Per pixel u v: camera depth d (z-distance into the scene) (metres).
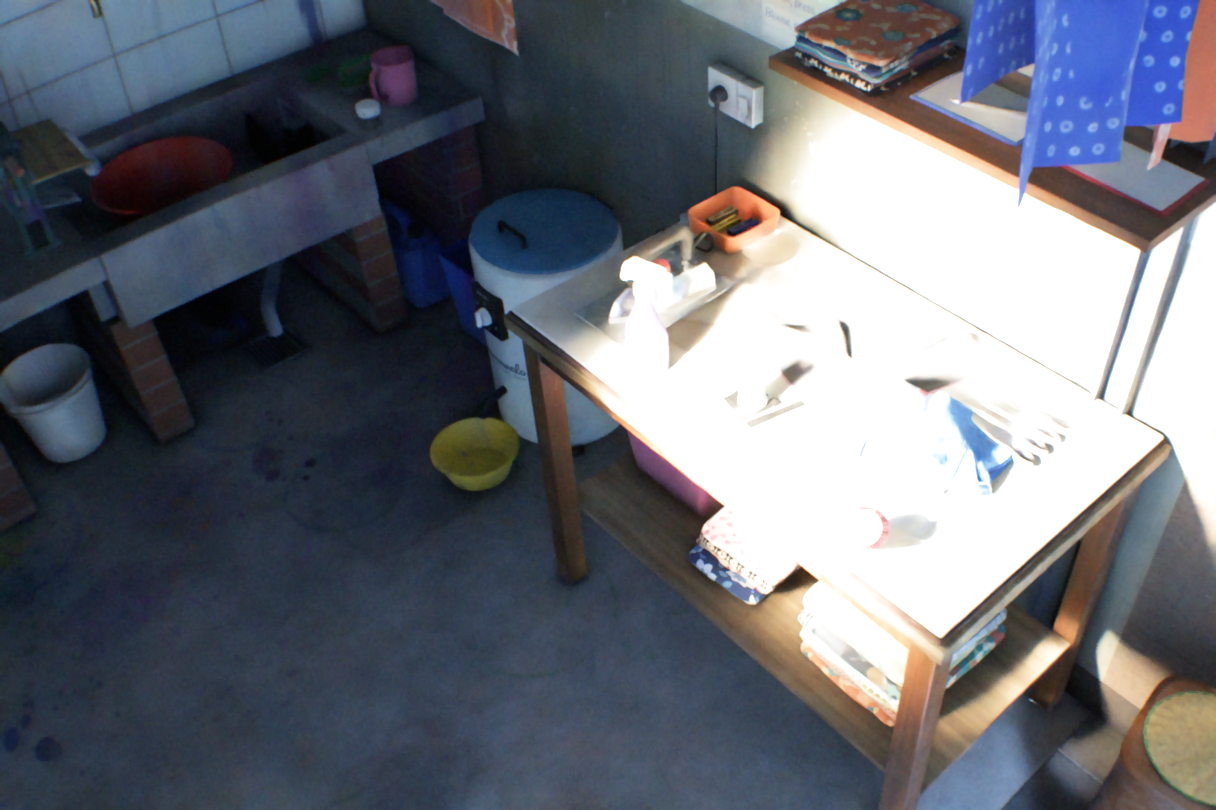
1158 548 2.110
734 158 2.453
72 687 2.469
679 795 2.330
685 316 2.161
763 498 1.832
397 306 3.341
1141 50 1.214
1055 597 2.385
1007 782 2.365
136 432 3.041
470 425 2.987
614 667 2.544
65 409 2.836
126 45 2.913
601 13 2.546
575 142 2.885
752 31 2.223
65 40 2.781
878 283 2.247
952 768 2.385
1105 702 2.441
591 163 2.879
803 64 1.824
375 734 2.415
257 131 3.093
